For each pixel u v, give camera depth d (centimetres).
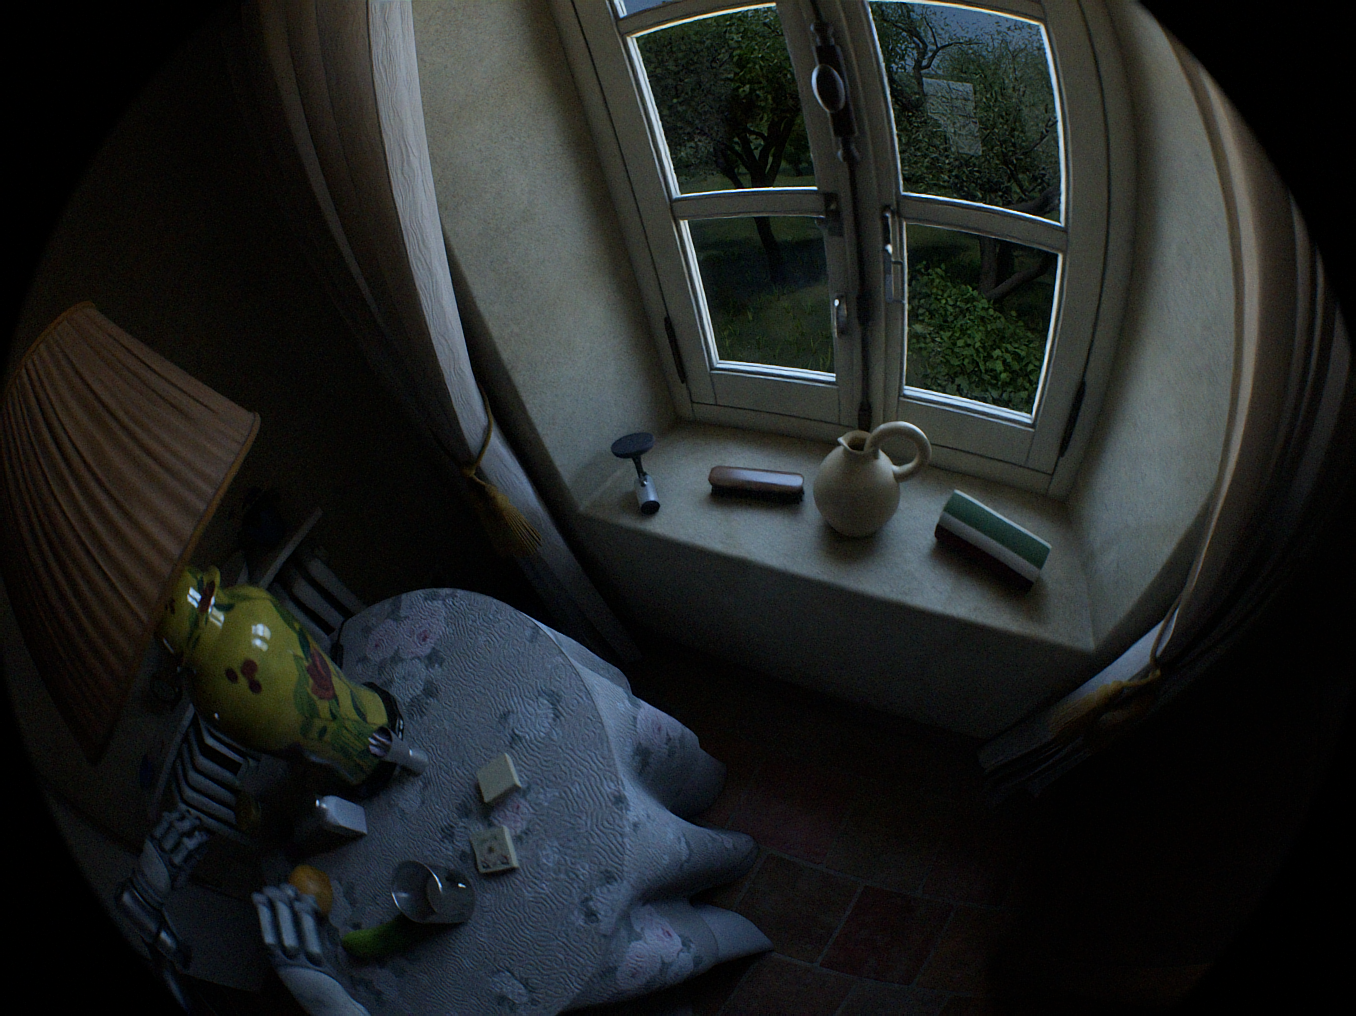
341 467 95.6
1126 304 38.4
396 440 108.7
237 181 41.9
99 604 10.8
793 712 116.4
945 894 71.6
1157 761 40.4
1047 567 62.7
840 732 109.4
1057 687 60.4
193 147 24.2
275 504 80.5
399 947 30.8
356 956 27.9
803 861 89.0
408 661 63.9
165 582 16.7
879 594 69.3
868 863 84.1
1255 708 17.8
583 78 51.2
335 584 84.4
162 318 40.2
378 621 71.0
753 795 103.8
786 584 78.8
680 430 107.0
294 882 32.2
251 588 38.0
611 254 77.4
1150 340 34.1
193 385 24.4
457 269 57.8
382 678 62.6
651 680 132.0
